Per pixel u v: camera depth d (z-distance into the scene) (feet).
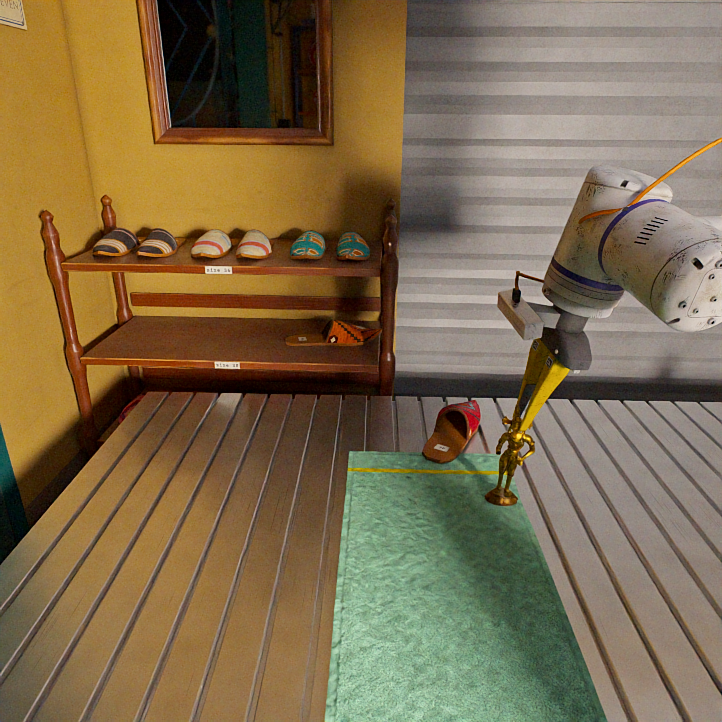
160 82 4.571
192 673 2.099
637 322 5.903
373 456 3.454
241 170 4.868
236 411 4.095
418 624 2.295
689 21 4.793
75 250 4.737
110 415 5.424
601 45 4.892
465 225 5.563
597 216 2.137
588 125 5.147
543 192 5.414
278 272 4.092
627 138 5.172
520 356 6.147
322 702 1.997
